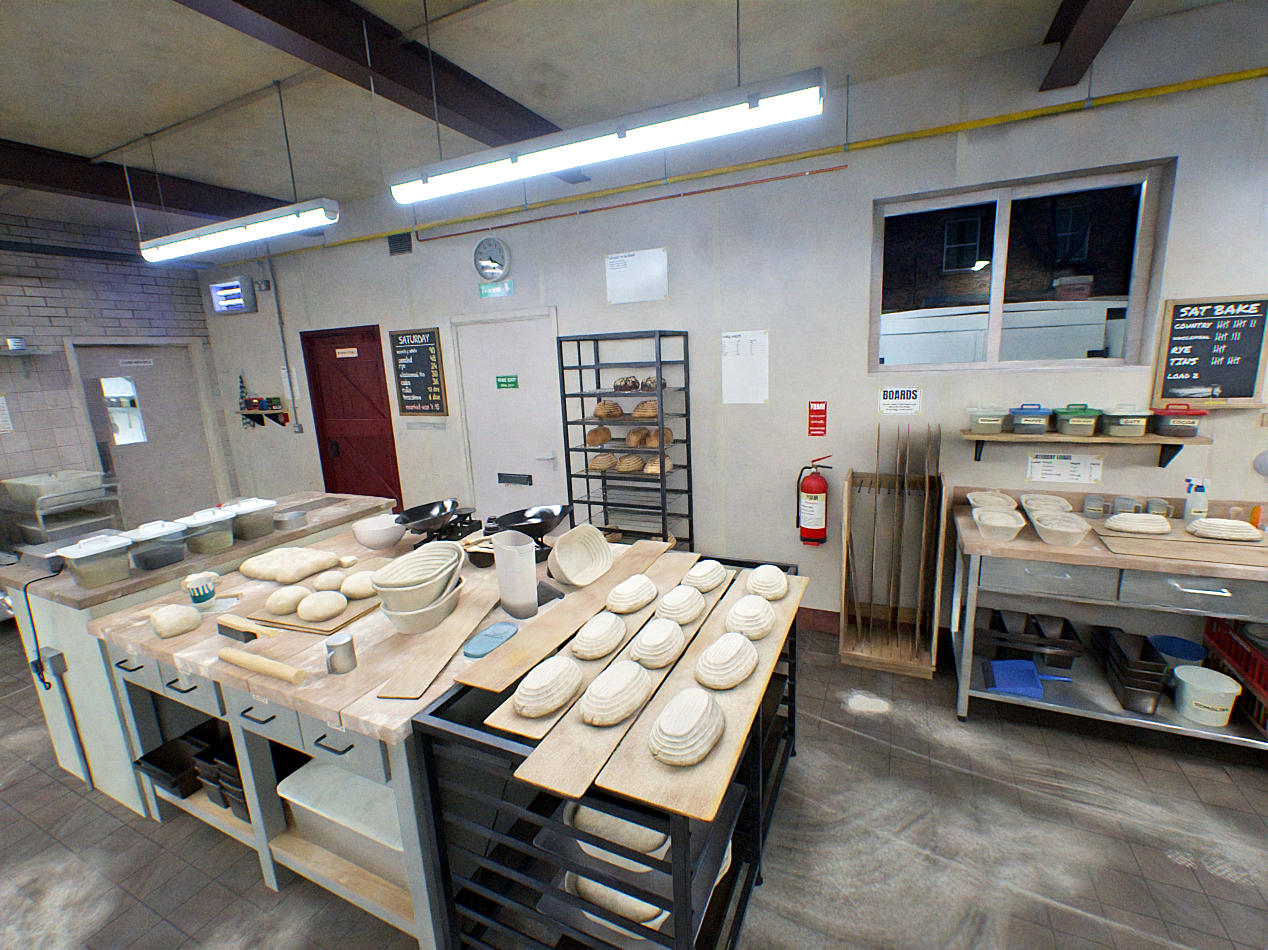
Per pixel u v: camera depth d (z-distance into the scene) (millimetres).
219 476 5653
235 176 3654
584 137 1736
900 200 2901
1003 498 2793
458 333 4195
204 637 1876
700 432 3508
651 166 3298
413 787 1445
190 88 2494
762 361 3254
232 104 2641
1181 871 1806
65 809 2296
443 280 4120
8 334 4232
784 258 3090
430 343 4280
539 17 2107
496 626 1836
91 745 2329
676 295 3394
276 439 5358
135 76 2367
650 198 3340
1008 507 2596
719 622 1799
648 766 1188
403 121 2956
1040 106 2500
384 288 4381
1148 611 2710
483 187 3814
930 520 3045
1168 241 2411
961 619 2994
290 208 2556
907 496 3070
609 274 3550
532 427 4081
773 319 3181
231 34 2110
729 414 3405
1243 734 2163
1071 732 2466
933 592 2999
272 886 1897
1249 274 2324
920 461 3007
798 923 1709
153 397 5176
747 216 3128
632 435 3300
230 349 5375
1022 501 2670
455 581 1979
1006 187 2730
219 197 3892
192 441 5481
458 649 1699
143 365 5094
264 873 1902
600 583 2154
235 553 2495
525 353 3976
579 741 1276
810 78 1444
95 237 4665
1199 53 2255
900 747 2430
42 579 2237
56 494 3920
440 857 1471
